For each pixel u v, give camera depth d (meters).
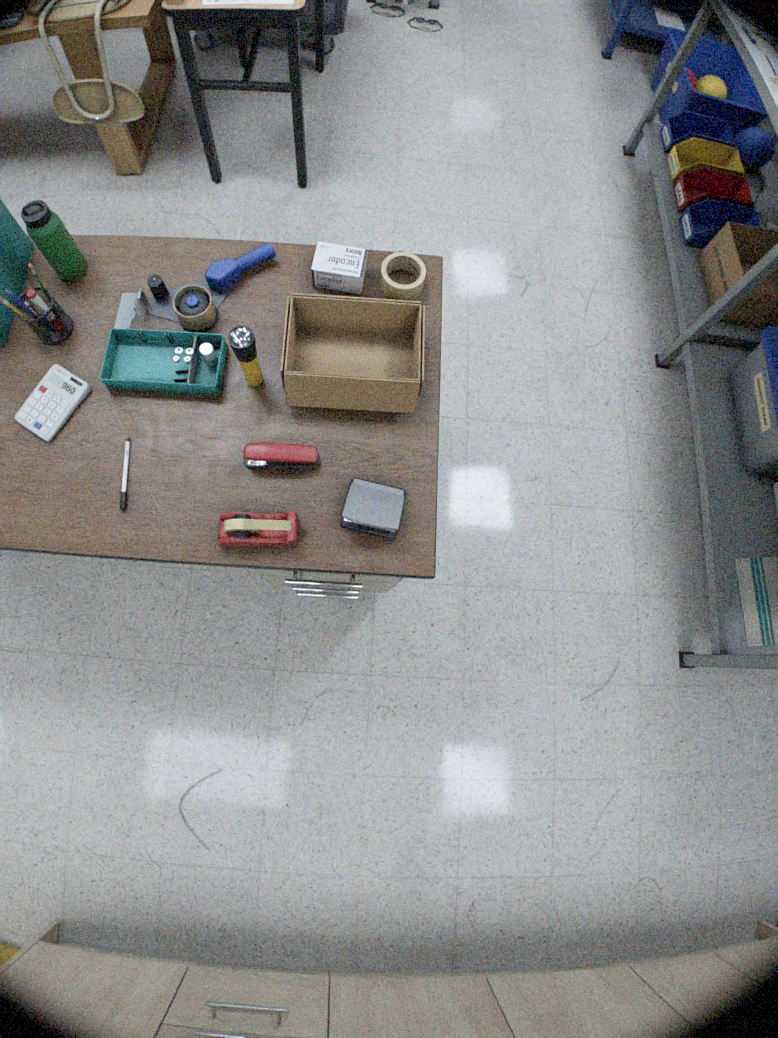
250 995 1.221
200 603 1.724
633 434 1.970
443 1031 1.116
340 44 2.399
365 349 1.144
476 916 1.542
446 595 1.781
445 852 1.586
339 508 1.059
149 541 1.019
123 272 1.160
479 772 1.651
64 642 1.664
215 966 1.431
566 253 2.155
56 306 1.130
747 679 1.772
